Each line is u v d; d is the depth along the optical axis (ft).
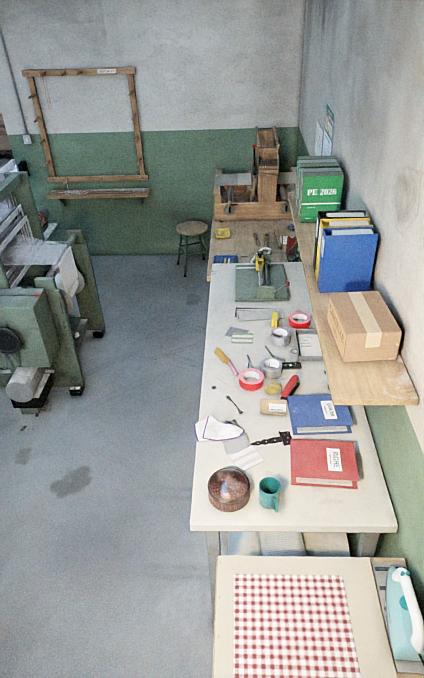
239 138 15.749
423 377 5.088
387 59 6.227
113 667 7.487
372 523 5.956
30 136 15.849
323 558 5.697
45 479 10.282
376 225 6.779
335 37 9.541
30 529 9.372
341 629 5.090
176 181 16.613
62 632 7.902
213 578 6.984
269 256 10.870
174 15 13.897
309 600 5.329
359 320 5.659
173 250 18.096
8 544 9.143
